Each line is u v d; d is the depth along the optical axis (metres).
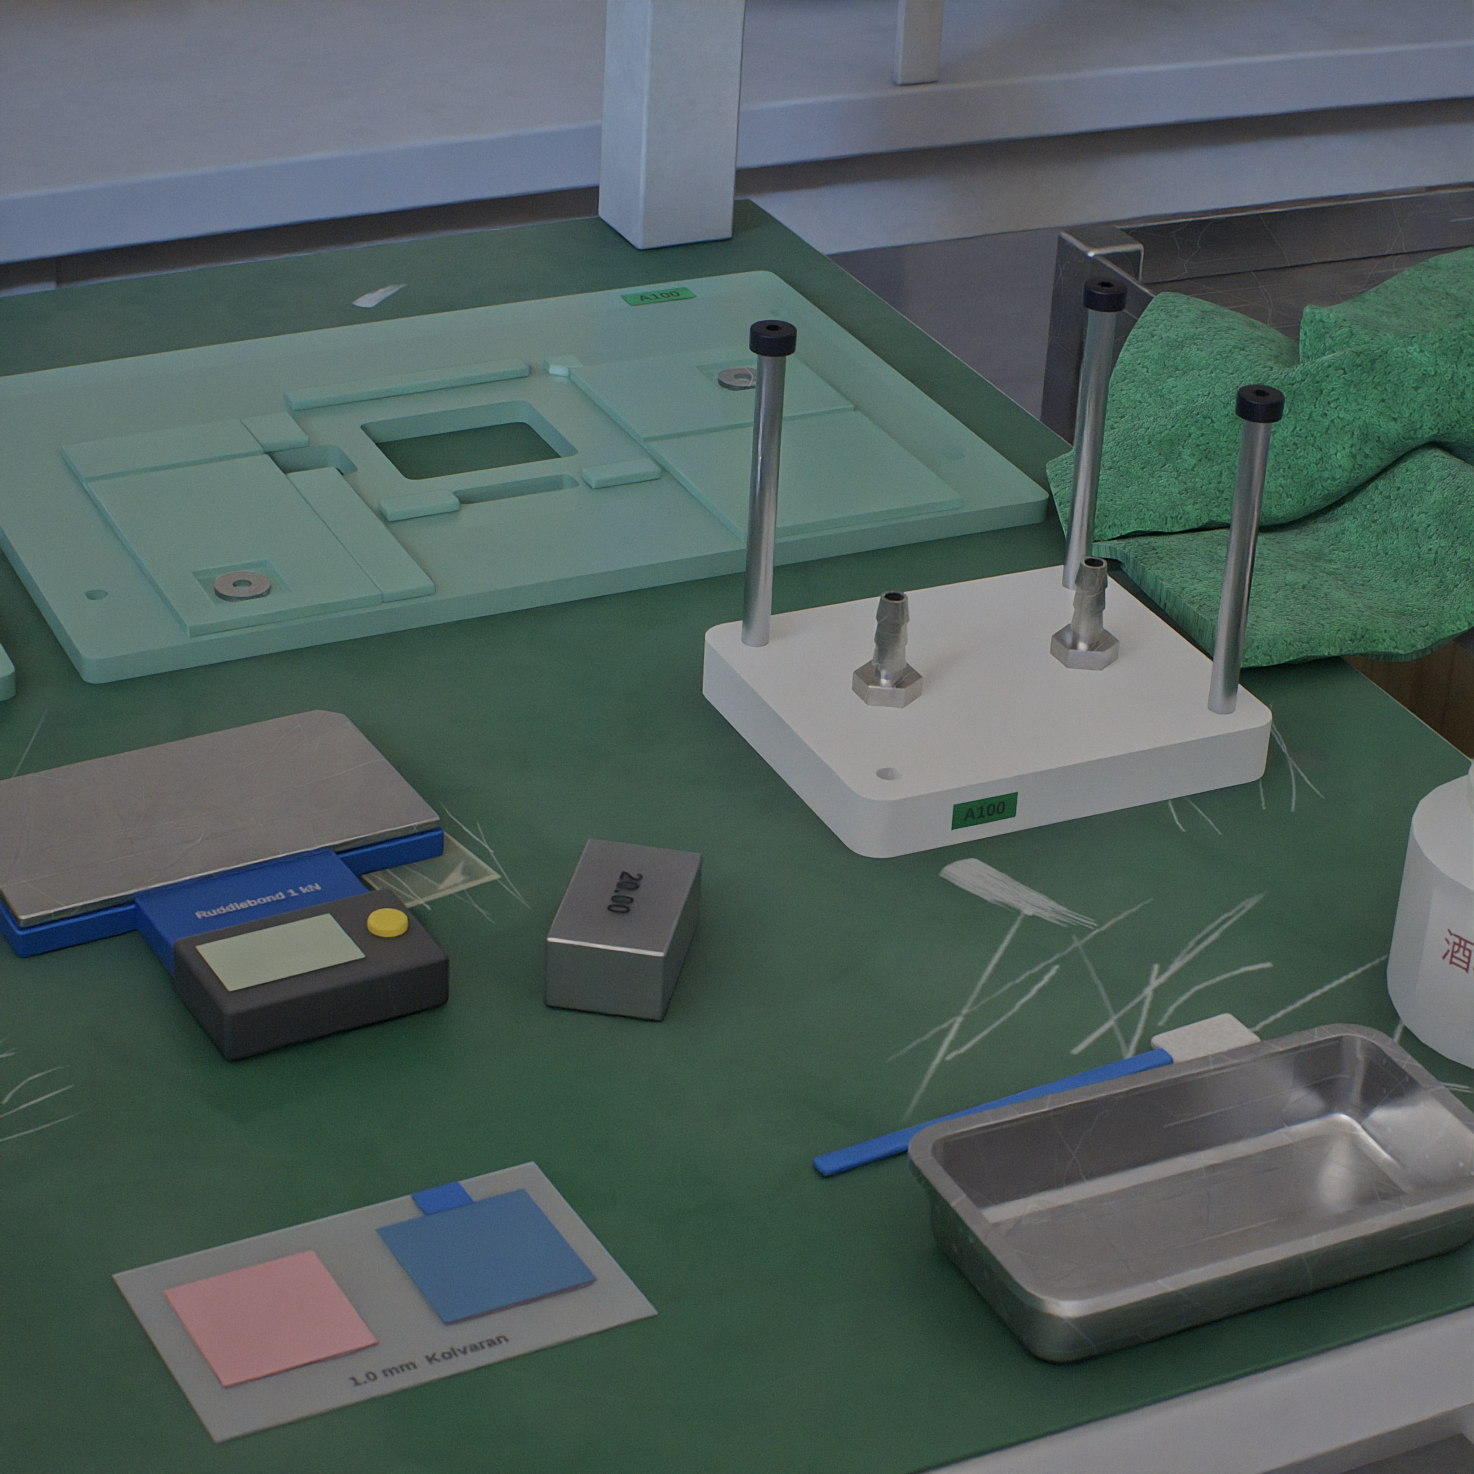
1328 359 1.107
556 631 1.035
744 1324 0.761
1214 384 1.183
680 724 0.991
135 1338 0.740
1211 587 1.063
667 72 1.274
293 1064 0.833
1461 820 0.858
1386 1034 0.879
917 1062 0.853
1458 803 0.864
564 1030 0.854
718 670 0.994
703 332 1.221
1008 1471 0.731
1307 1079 0.833
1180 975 0.896
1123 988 0.889
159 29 1.512
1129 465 1.118
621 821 0.943
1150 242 1.305
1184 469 1.112
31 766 0.946
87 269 1.394
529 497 1.095
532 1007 0.862
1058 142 1.591
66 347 1.197
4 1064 0.823
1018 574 1.049
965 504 1.113
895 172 1.557
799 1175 0.810
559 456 1.142
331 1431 0.719
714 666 0.996
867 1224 0.795
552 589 1.048
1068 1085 0.844
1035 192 1.599
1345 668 1.051
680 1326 0.758
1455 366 1.098
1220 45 1.588
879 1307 0.769
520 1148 0.811
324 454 1.121
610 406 1.151
